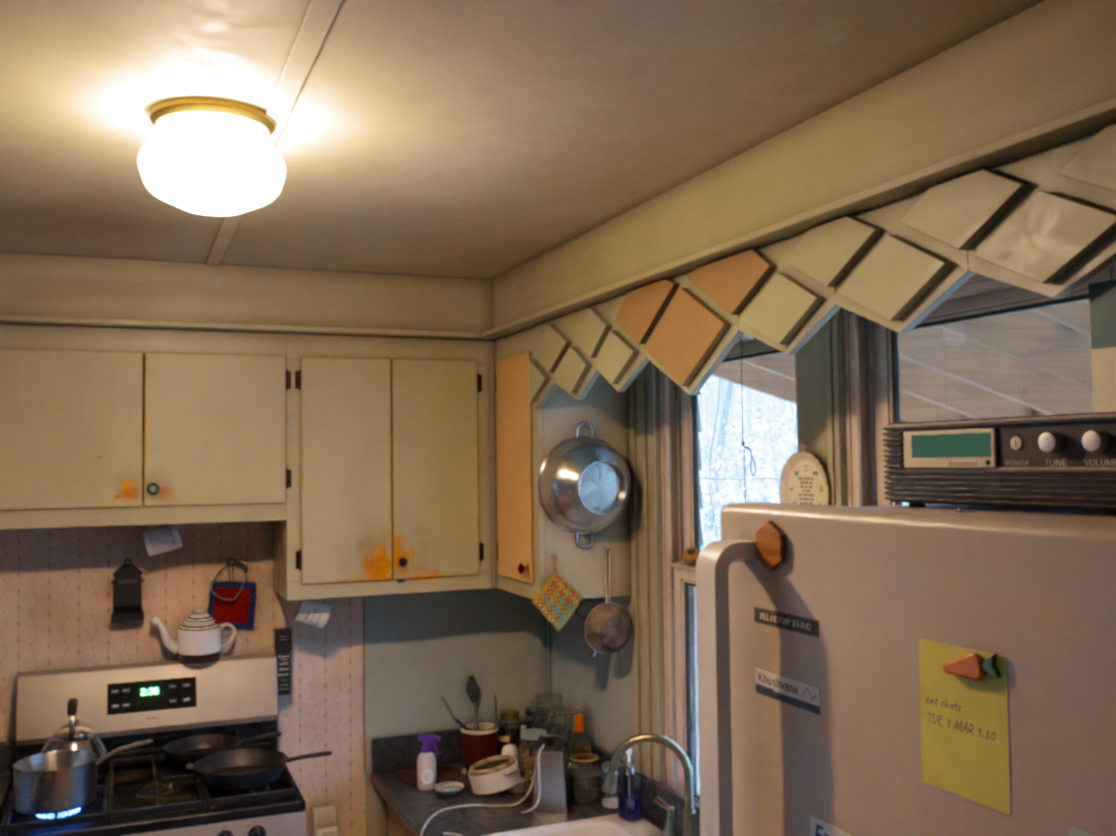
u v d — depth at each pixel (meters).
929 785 0.857
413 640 3.627
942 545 0.845
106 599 3.256
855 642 0.946
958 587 0.829
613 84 1.665
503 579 3.361
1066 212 1.318
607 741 3.362
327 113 1.784
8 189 2.238
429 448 3.344
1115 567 0.696
